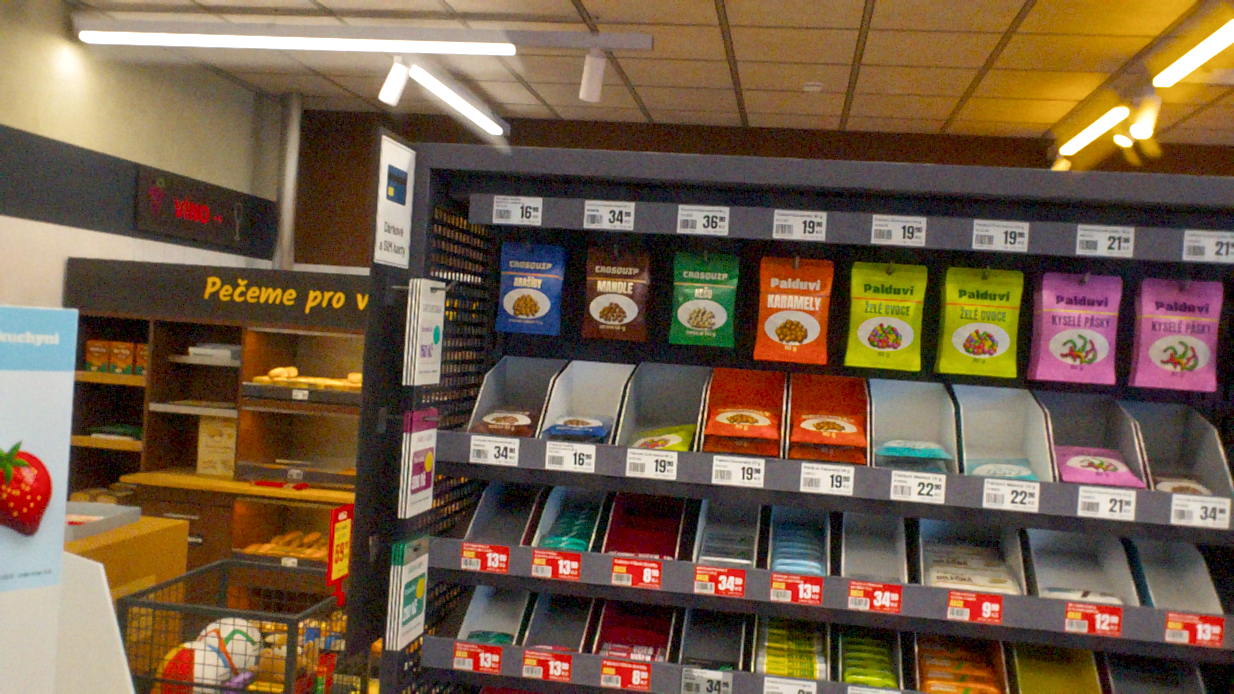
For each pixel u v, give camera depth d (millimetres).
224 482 5135
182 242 6336
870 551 1699
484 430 1625
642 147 7153
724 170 1468
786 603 1535
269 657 3087
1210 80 4731
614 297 1655
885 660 1635
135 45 5768
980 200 1485
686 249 1821
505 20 5000
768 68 5543
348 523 3409
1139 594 1560
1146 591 1531
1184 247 1448
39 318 1773
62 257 5314
